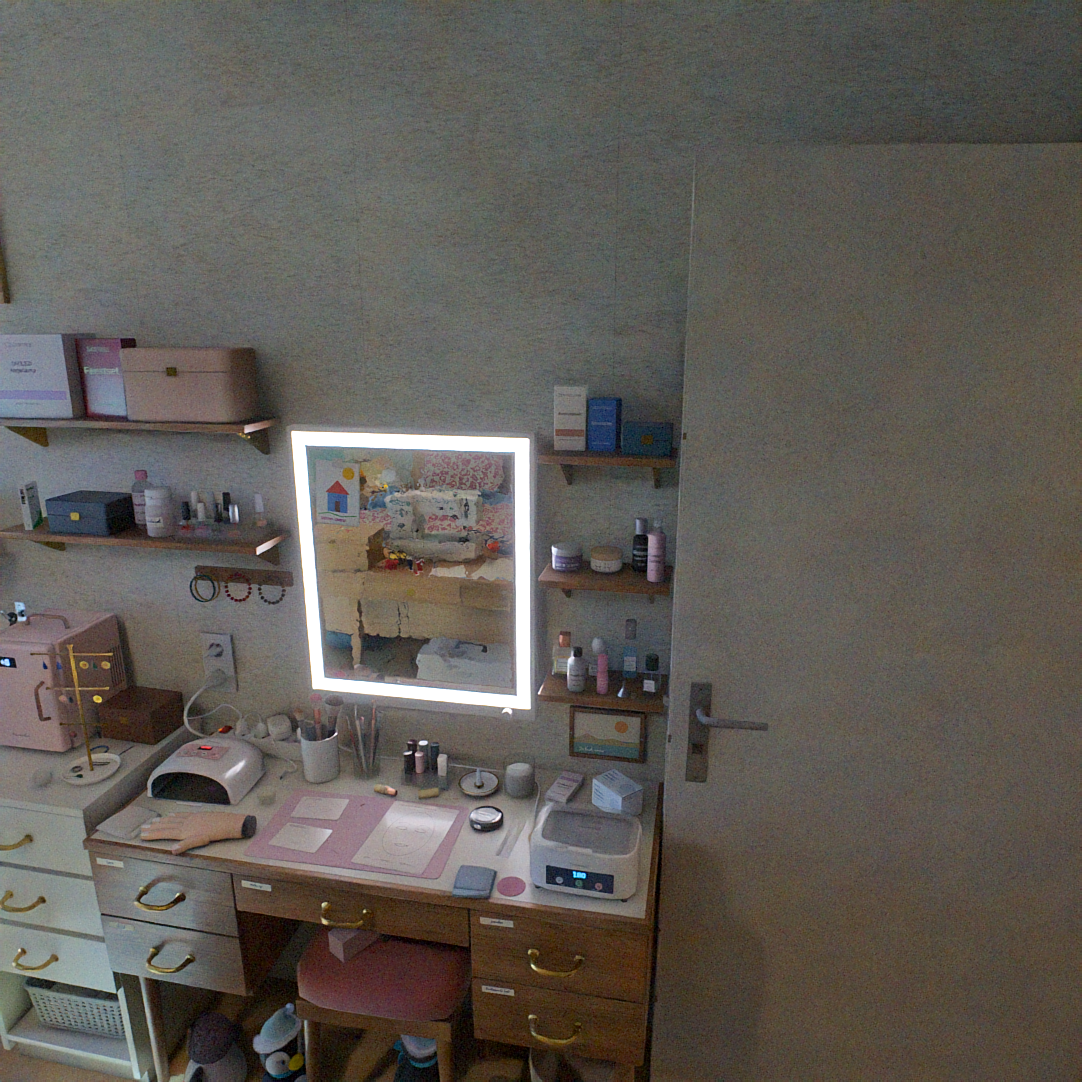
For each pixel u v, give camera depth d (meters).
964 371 1.296
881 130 1.380
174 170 1.643
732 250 1.291
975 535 1.364
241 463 1.792
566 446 1.551
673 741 1.539
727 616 1.458
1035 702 1.430
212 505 1.759
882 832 1.536
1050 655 1.404
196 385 1.611
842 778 1.516
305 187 1.600
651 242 1.502
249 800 1.706
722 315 1.320
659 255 1.505
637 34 1.414
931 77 1.344
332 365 1.689
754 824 1.566
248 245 1.655
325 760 1.762
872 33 1.344
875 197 1.244
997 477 1.334
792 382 1.335
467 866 1.492
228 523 1.758
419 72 1.501
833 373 1.323
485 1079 1.887
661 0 1.392
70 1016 1.871
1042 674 1.415
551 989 1.448
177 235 1.679
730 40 1.388
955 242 1.247
